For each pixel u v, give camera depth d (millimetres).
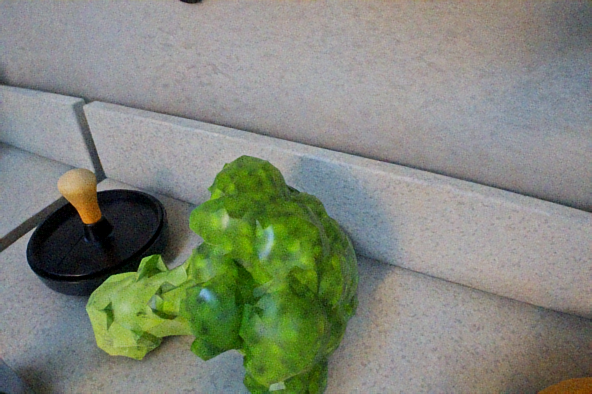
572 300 251
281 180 173
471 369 222
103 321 186
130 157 354
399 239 282
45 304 243
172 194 364
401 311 263
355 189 269
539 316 260
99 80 366
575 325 251
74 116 352
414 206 258
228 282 139
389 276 293
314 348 140
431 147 270
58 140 392
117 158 364
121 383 201
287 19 253
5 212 330
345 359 227
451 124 254
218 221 140
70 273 237
